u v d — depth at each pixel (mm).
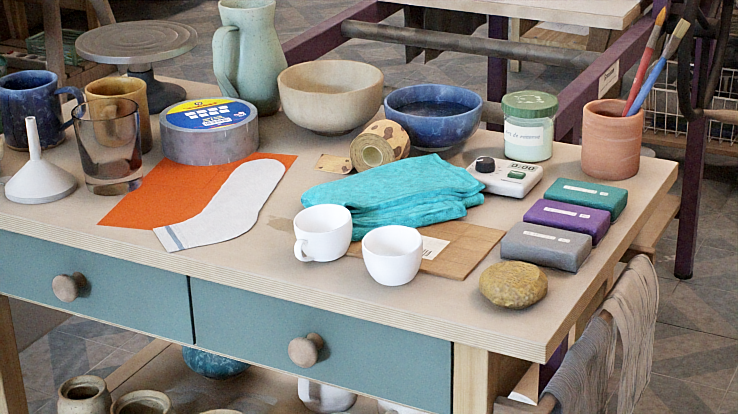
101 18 4307
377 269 1294
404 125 1600
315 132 1707
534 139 1580
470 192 1482
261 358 1418
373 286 1309
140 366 1967
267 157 1637
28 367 2765
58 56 4081
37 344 2854
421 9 2874
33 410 2610
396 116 1603
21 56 4289
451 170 1526
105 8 4268
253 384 1912
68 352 2819
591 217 1392
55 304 1553
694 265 3129
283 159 1629
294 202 1506
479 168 1522
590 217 1392
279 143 1681
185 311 1446
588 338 1418
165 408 1709
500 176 1514
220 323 1426
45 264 1531
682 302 2960
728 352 2753
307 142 1682
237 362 1884
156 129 1740
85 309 1529
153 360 1982
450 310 1259
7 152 1675
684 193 2971
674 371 2689
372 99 1662
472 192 1481
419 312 1257
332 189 1460
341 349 1353
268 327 1392
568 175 1561
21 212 1499
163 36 1807
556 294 1284
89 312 1528
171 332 1472
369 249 1324
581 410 1395
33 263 1541
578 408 1386
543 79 4438
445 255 1362
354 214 1410
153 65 4686
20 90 1635
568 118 1879
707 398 2592
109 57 1728
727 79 3846
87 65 4285
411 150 1648
